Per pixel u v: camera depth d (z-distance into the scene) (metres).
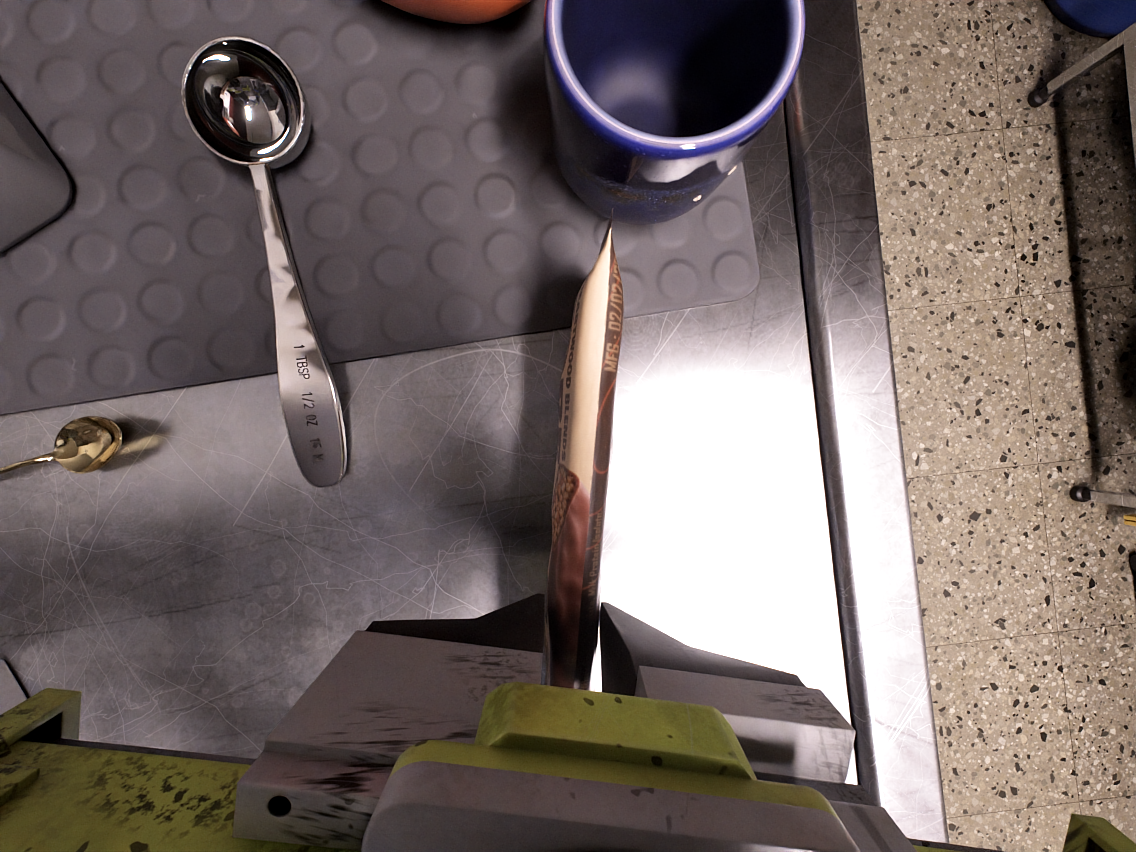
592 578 0.125
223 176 0.178
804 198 0.182
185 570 0.179
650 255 0.183
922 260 1.073
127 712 0.179
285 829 0.058
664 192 0.141
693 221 0.184
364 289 0.179
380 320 0.180
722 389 0.186
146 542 0.179
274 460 0.181
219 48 0.157
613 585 0.185
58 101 0.176
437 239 0.180
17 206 0.161
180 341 0.177
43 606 0.178
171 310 0.177
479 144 0.181
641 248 0.183
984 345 1.077
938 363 1.073
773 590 0.187
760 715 0.081
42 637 0.178
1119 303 1.087
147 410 0.179
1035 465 1.079
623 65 0.170
